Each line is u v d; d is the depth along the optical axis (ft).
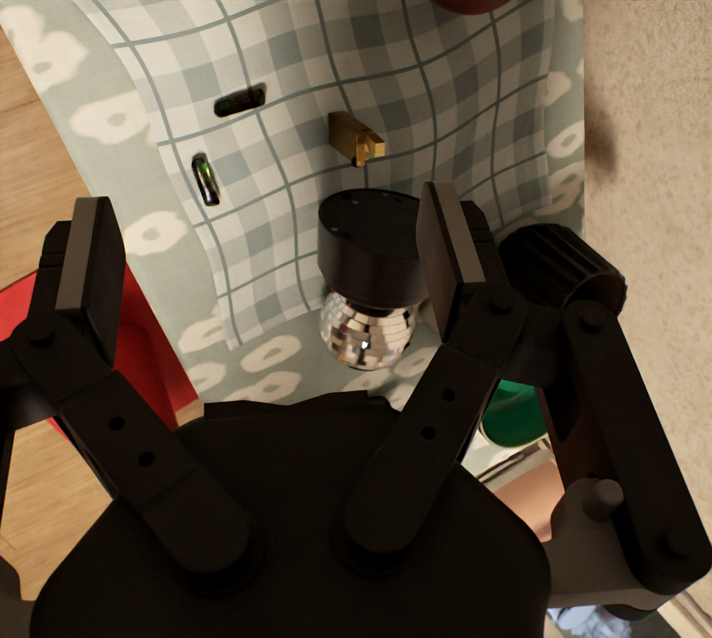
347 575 0.345
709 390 2.125
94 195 1.402
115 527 0.354
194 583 0.330
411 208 1.605
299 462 0.383
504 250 1.861
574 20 1.655
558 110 1.776
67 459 5.131
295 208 1.597
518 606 0.340
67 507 5.366
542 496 2.502
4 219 4.056
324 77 1.461
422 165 1.684
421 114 1.609
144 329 4.771
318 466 0.382
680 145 1.794
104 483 0.427
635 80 1.840
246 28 1.344
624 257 2.229
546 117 1.771
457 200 0.532
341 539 0.353
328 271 1.507
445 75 1.582
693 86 1.671
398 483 0.348
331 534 0.355
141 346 4.484
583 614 8.468
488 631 0.332
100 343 0.477
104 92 1.297
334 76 1.469
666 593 0.366
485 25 1.556
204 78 1.358
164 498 0.338
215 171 1.468
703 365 2.099
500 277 0.500
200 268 1.576
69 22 1.214
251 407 0.408
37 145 3.923
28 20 1.186
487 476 2.584
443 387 0.397
